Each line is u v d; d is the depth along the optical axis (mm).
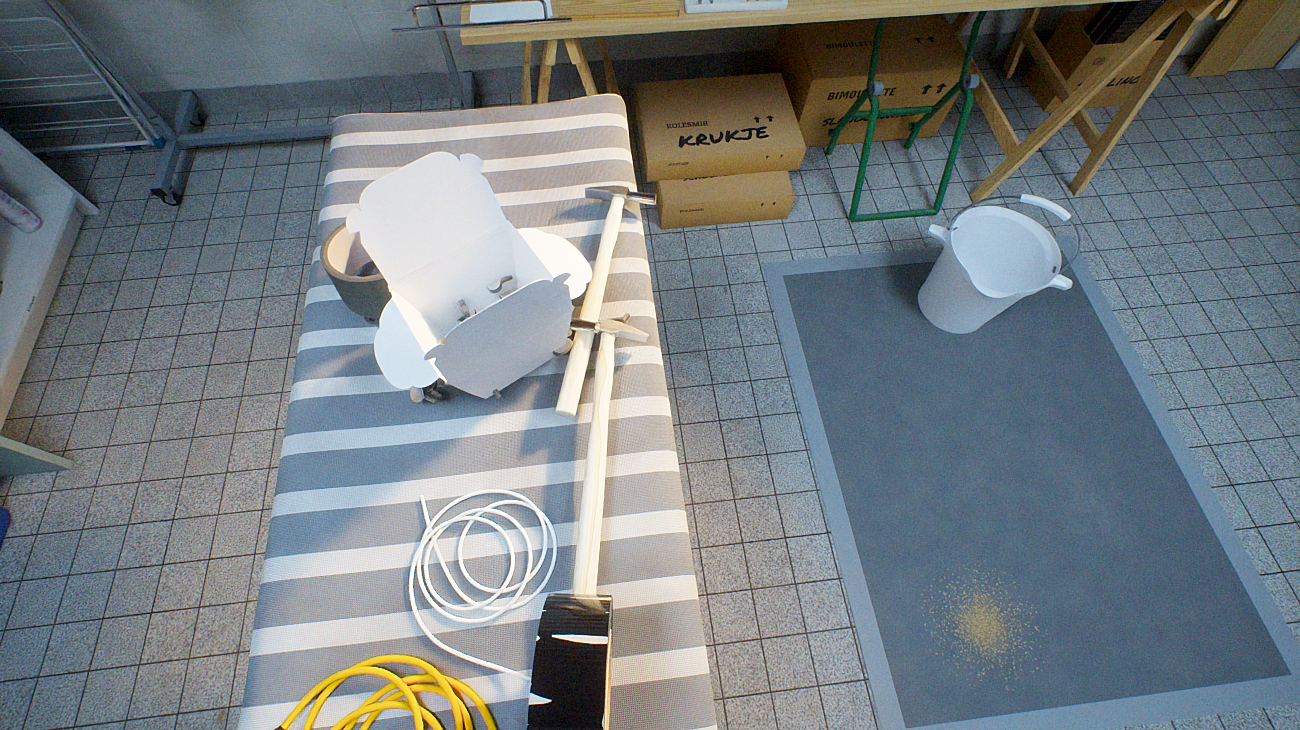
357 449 607
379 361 563
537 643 405
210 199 1907
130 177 1947
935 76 1829
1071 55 1977
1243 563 1421
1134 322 1726
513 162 789
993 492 1494
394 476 596
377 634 531
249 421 1567
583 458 605
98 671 1302
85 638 1331
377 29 1882
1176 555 1428
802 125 1944
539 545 567
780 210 1849
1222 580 1403
